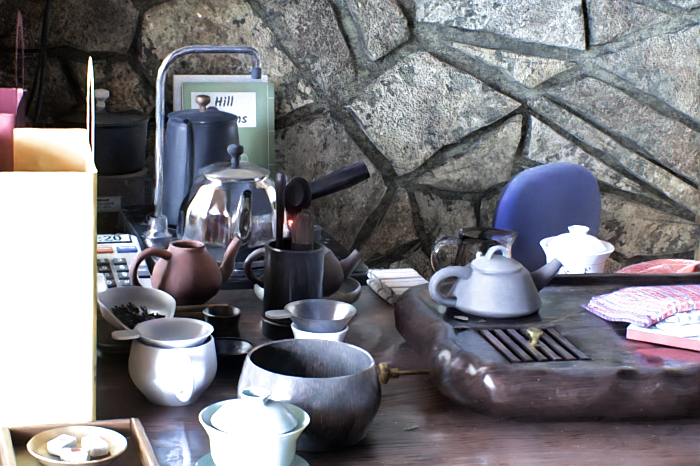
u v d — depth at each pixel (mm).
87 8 2395
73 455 1308
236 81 2487
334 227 2605
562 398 1476
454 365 1507
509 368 1481
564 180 2592
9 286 1351
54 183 1338
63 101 2435
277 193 1691
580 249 1923
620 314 1679
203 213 1974
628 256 2815
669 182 2790
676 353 1592
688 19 2744
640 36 2725
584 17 2685
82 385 1386
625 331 1659
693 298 1711
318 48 2540
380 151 2621
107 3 2402
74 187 1342
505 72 2654
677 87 2757
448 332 1586
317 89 2563
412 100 2597
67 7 2386
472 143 2674
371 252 2654
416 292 1727
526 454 1418
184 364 1453
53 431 1361
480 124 2648
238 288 1952
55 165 1550
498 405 1477
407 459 1393
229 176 1979
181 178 2174
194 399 1506
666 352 1593
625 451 1437
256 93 2478
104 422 1384
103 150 2295
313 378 1377
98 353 1627
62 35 2393
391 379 1606
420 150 2628
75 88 2451
